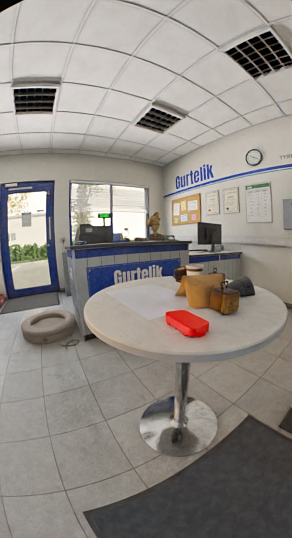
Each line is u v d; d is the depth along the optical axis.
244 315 0.414
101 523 0.195
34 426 0.618
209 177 2.997
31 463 0.392
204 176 3.089
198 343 0.310
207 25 0.385
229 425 0.698
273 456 0.439
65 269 2.935
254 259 2.565
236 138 2.294
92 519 0.206
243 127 2.070
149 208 4.170
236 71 0.934
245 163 2.317
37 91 0.994
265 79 0.923
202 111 1.824
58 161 2.795
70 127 1.989
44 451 0.487
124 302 0.540
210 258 2.344
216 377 1.100
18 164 2.357
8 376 0.950
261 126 1.855
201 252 2.460
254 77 0.938
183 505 0.301
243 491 0.313
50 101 1.221
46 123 1.705
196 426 0.707
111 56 0.794
